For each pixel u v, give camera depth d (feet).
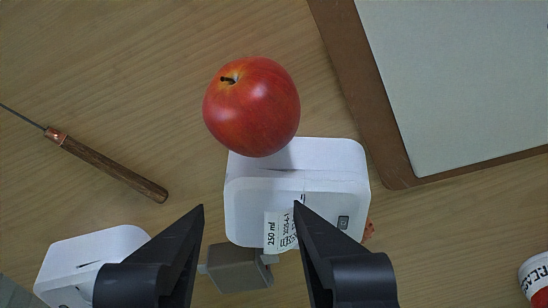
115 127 1.360
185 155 1.419
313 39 1.164
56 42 1.194
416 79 1.208
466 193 1.479
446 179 1.444
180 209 1.571
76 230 1.657
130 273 0.545
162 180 1.489
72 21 1.156
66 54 1.215
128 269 0.550
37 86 1.280
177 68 1.229
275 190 1.253
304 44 1.173
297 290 1.842
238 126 1.056
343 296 0.537
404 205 1.522
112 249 1.559
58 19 1.154
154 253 0.625
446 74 1.196
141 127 1.357
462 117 1.278
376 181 1.460
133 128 1.360
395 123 1.302
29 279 1.857
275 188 1.251
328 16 1.112
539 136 1.309
